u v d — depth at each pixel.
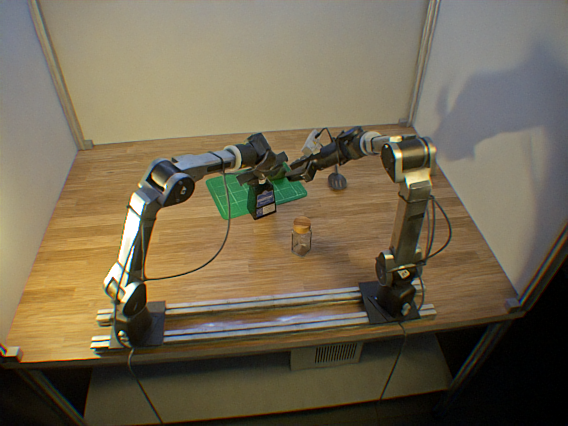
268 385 1.502
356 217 1.336
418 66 1.553
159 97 1.548
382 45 1.504
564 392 1.666
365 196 1.409
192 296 1.118
